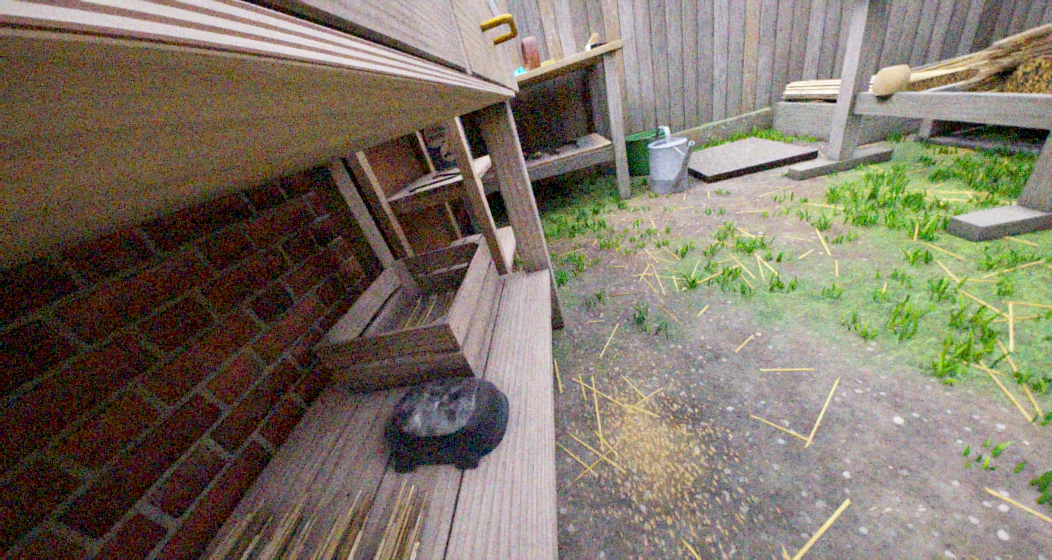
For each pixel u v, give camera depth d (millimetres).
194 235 589
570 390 778
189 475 509
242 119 104
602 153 1714
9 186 77
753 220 1216
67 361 407
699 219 1354
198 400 543
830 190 1180
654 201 1679
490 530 360
